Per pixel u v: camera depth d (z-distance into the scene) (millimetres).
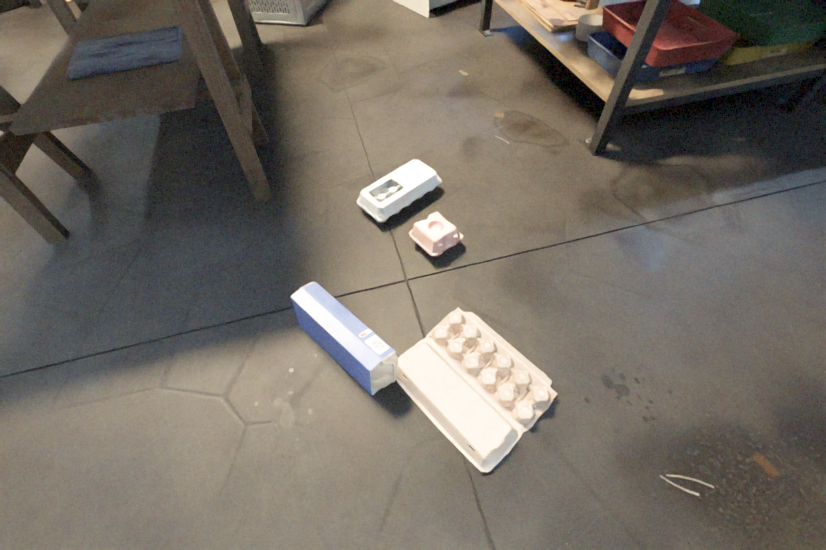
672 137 1298
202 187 1220
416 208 1130
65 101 967
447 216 1107
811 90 1282
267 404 799
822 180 1148
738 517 659
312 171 1248
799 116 1344
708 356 831
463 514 673
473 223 1087
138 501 701
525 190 1162
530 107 1433
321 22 1968
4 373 860
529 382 772
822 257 980
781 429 740
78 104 957
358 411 786
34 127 911
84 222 1142
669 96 1140
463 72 1602
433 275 984
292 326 908
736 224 1055
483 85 1538
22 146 1009
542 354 847
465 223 1088
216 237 1088
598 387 799
